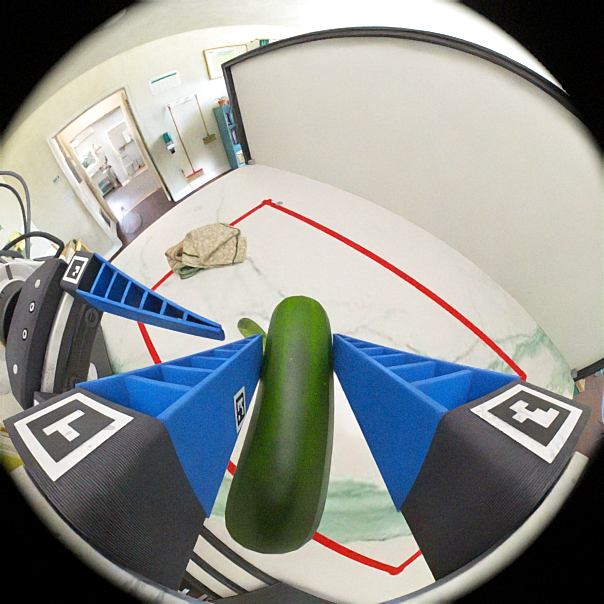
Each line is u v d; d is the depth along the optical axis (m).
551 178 0.118
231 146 2.293
